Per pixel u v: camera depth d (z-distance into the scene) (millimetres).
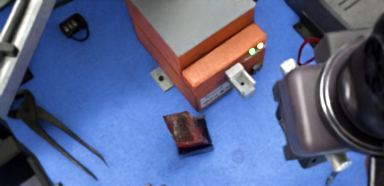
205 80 671
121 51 805
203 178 712
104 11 839
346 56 296
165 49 674
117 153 736
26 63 423
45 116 759
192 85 667
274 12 816
